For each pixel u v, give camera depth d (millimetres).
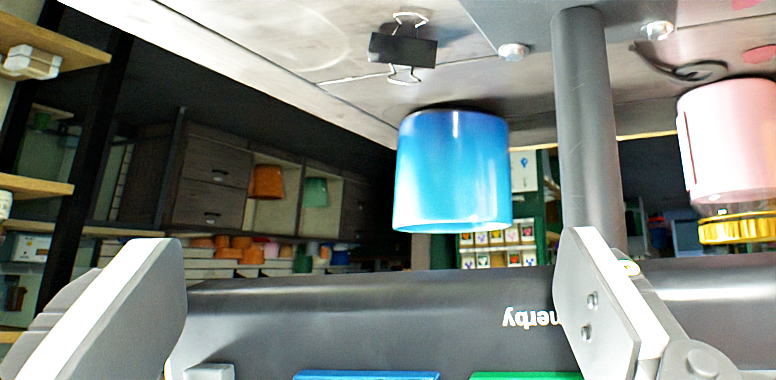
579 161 241
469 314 140
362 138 3838
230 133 3560
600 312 90
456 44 323
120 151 3171
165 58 2339
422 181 402
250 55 323
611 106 258
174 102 2907
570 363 133
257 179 3925
